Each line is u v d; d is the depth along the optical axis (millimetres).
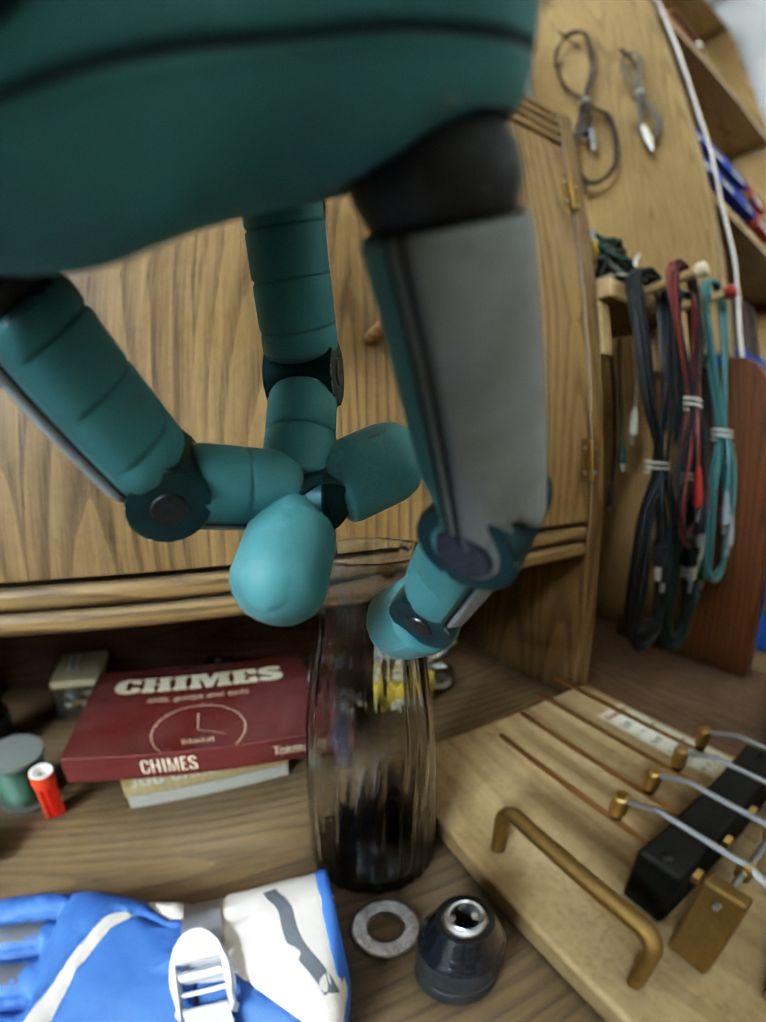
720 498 447
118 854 211
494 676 470
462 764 296
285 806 276
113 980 106
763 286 667
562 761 286
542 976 137
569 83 582
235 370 242
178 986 108
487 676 471
